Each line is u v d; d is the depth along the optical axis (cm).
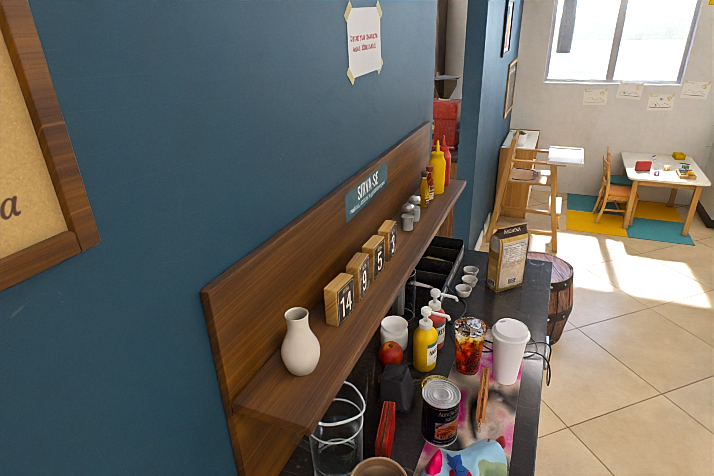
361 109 116.8
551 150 385.7
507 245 153.4
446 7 467.4
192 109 62.9
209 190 68.5
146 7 53.8
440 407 98.9
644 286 330.1
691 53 412.8
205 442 76.4
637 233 407.0
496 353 118.0
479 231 381.7
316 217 97.8
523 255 158.3
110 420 57.6
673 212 446.4
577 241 397.4
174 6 57.6
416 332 123.5
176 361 67.2
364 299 105.3
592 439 213.8
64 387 51.1
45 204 45.4
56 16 44.6
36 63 41.7
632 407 230.3
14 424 46.5
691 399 234.0
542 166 502.1
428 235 134.9
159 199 59.8
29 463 48.6
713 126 428.6
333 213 105.4
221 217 71.9
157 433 65.7
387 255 119.9
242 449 83.7
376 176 128.2
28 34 40.7
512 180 376.3
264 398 78.6
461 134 302.5
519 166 424.6
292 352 80.1
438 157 159.9
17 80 41.5
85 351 52.9
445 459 96.1
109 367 56.3
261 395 79.3
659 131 446.8
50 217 46.0
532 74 469.0
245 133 74.5
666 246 384.4
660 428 218.3
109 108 51.3
